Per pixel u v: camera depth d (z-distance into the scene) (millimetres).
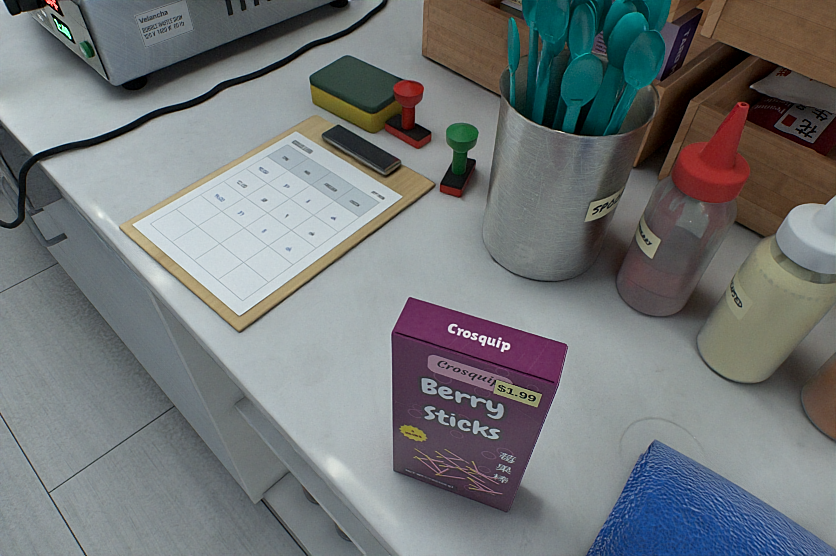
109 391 1391
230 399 877
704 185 388
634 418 423
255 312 470
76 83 680
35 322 1513
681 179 399
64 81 682
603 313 483
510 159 436
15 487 1241
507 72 440
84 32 608
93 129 625
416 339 274
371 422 416
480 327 279
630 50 363
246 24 712
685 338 469
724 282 508
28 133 618
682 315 484
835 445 413
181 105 648
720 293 500
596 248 492
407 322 280
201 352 771
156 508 1221
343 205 552
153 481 1257
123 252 515
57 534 1183
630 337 468
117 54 624
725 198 393
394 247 525
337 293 490
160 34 644
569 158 405
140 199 558
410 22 793
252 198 556
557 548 365
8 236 1705
